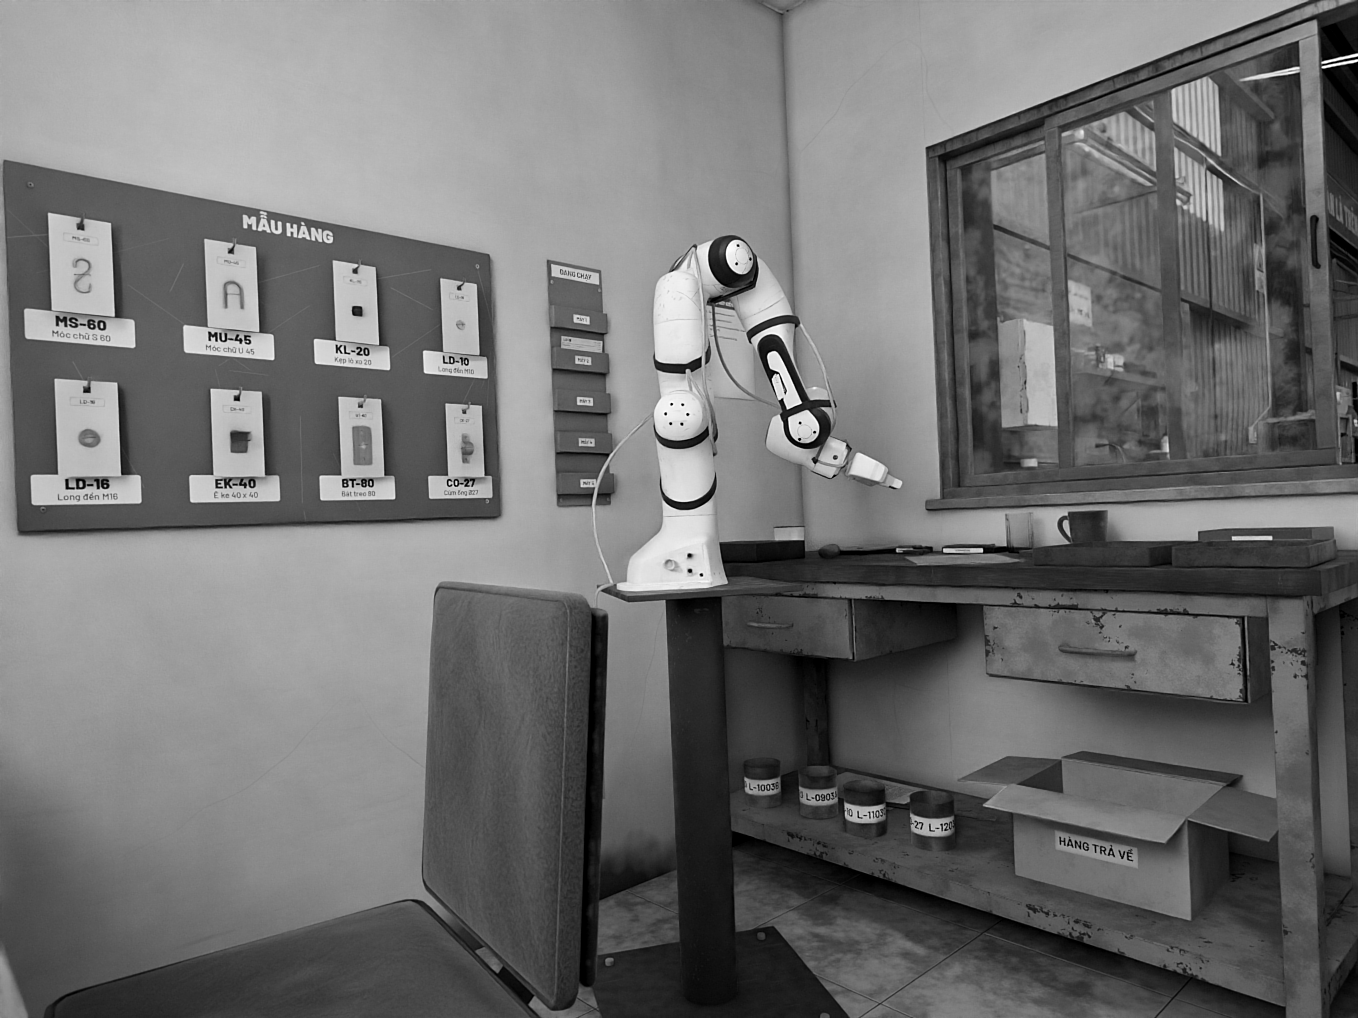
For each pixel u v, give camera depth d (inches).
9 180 58.37
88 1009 38.16
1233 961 59.35
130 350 62.75
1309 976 55.74
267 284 69.18
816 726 108.84
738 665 104.57
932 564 74.14
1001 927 80.45
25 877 58.40
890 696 104.64
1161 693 62.26
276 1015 37.41
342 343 73.04
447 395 79.32
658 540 69.07
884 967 74.26
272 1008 37.94
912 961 75.06
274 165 70.54
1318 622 73.58
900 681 103.57
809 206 111.42
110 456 60.79
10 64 59.20
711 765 68.86
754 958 75.70
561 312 87.89
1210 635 59.30
